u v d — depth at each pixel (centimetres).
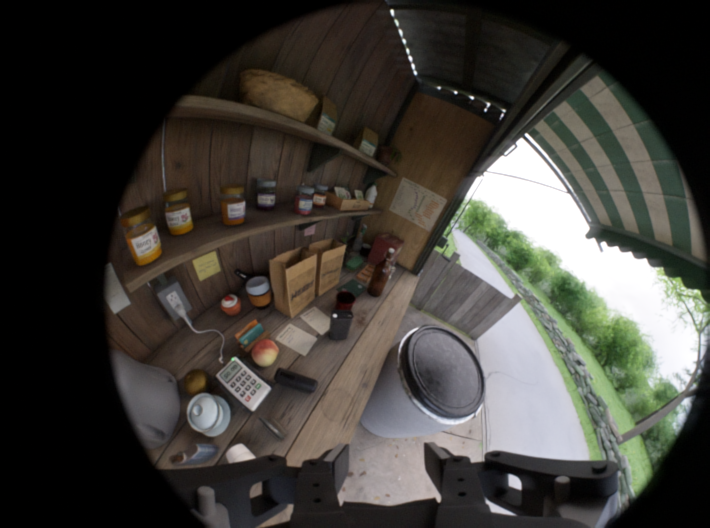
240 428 21.5
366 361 54.9
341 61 19.1
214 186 20.5
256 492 12.6
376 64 27.6
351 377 47.9
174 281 17.9
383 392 56.5
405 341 61.9
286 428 28.1
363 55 20.7
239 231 25.9
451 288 207.0
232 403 23.9
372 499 59.1
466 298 209.3
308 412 34.1
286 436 26.7
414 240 114.5
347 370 49.1
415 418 46.9
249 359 34.4
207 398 17.4
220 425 17.7
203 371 22.1
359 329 64.2
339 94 31.5
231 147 18.1
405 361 51.8
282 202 47.7
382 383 58.4
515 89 35.5
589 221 68.9
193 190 15.4
